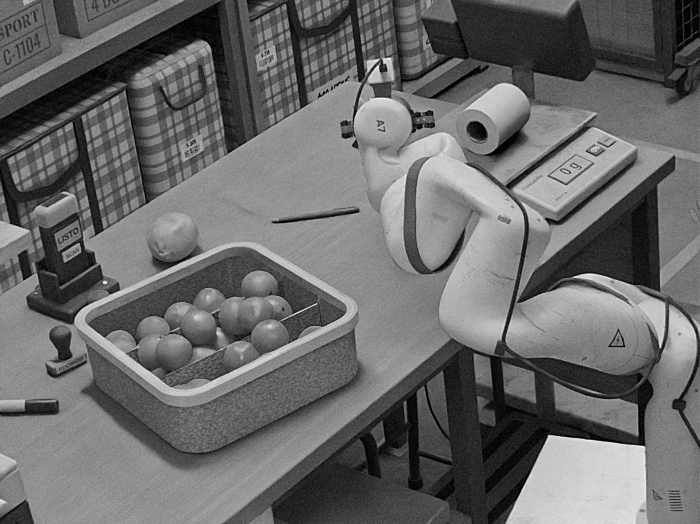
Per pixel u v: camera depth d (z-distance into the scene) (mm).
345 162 2996
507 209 2035
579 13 2979
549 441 2530
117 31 4053
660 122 4806
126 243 2833
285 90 4602
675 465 2229
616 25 5025
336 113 3174
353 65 4794
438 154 2292
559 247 2660
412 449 3446
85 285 2664
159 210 2921
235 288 2602
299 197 2903
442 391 3789
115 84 4149
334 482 2753
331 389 2386
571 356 2074
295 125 3150
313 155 3034
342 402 2365
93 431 2371
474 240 2054
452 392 2593
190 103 4282
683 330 2167
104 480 2268
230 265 2583
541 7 2981
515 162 2782
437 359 2458
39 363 2541
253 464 2264
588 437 3162
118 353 2347
